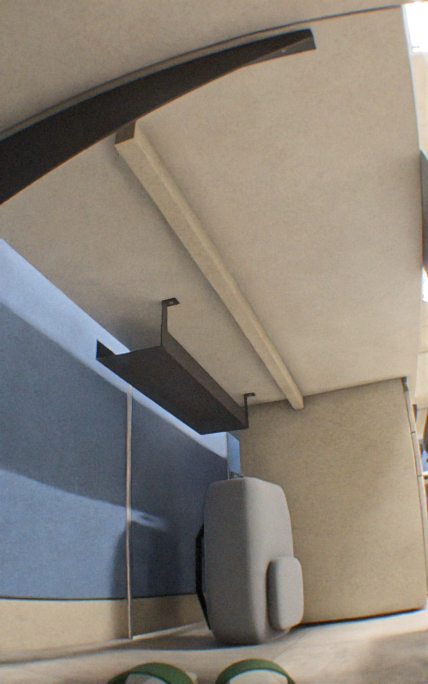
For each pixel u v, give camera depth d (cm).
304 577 129.1
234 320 109.8
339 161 68.1
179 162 68.3
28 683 53.1
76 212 76.6
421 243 85.4
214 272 86.3
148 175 65.1
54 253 85.8
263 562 105.5
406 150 65.2
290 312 107.4
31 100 55.9
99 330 122.0
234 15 46.8
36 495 85.9
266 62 52.9
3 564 72.2
